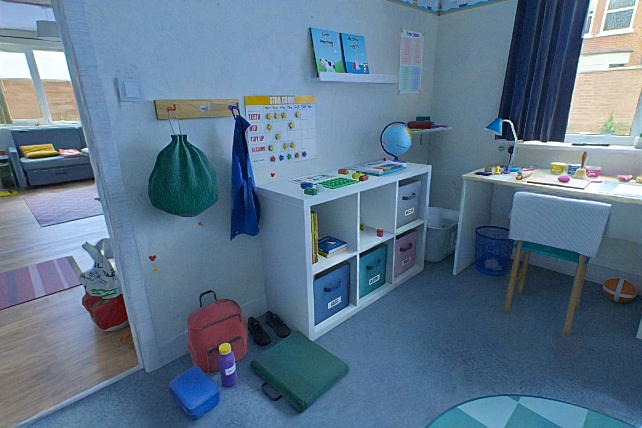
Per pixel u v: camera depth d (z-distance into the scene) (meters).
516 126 2.263
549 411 1.318
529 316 1.895
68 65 1.183
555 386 1.437
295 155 1.885
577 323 1.829
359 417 1.315
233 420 1.317
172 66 1.369
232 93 1.569
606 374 1.494
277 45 1.679
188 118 1.440
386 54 2.259
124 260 1.390
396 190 1.985
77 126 6.187
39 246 3.050
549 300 2.040
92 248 1.767
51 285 2.357
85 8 1.149
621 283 1.955
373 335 1.770
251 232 1.696
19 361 1.664
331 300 1.837
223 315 1.527
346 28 1.967
